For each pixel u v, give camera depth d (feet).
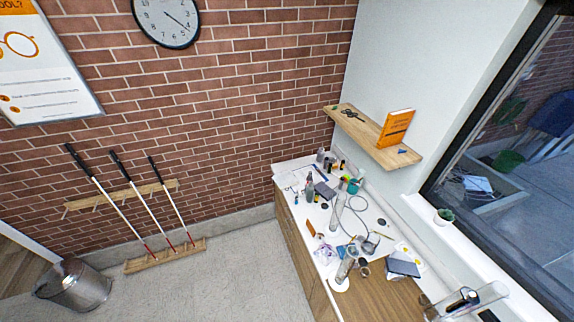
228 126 4.930
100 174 4.641
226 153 5.404
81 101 3.651
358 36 4.353
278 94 4.831
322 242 4.153
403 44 3.417
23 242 5.032
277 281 6.293
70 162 4.267
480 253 3.189
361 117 4.564
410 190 3.950
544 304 2.641
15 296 6.025
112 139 4.252
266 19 3.807
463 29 2.597
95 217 5.325
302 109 5.314
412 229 4.074
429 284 3.568
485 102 2.768
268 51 4.166
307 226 4.382
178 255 6.698
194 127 4.667
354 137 4.061
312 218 4.577
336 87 5.231
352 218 4.572
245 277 6.383
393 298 3.409
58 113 3.652
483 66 2.488
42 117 3.613
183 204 6.046
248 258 6.822
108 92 3.720
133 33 3.329
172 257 6.660
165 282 6.287
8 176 4.051
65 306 5.309
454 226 3.543
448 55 2.820
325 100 5.371
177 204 5.969
